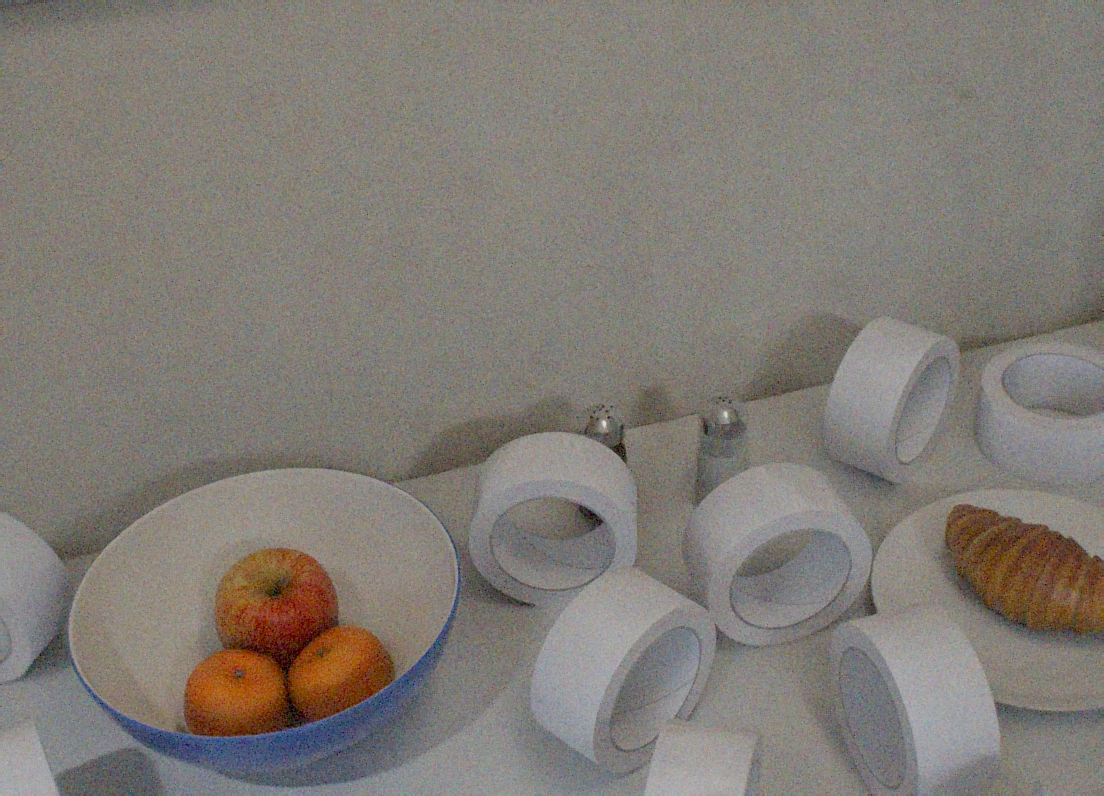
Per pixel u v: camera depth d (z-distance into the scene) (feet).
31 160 3.092
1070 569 3.115
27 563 3.145
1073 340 4.060
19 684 3.267
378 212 3.384
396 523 3.276
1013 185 3.860
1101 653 3.150
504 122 3.352
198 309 3.387
